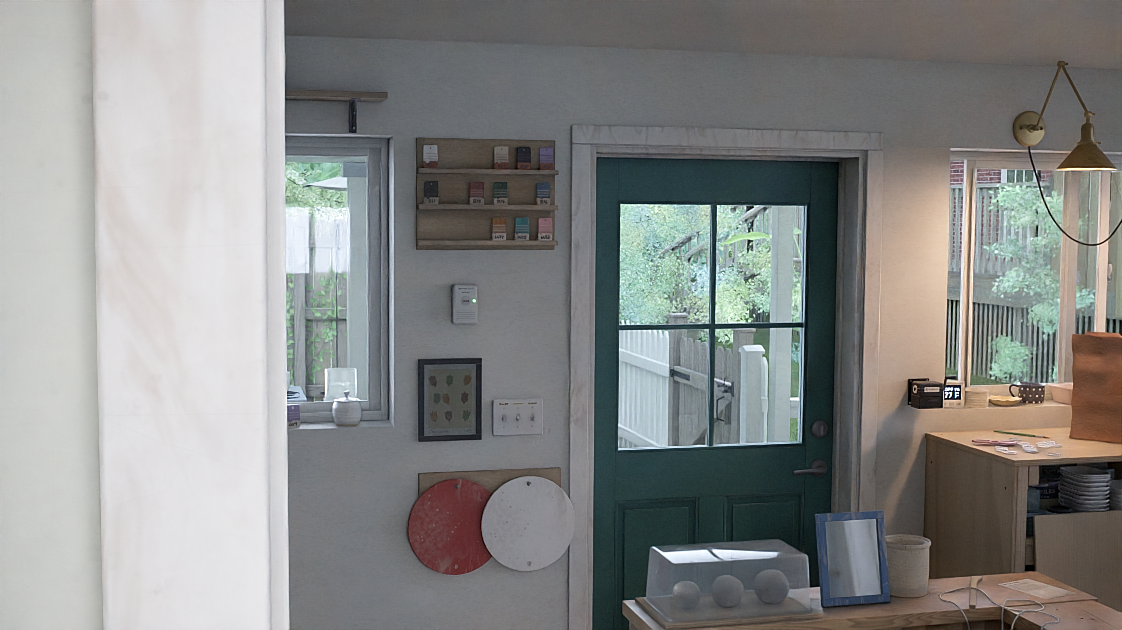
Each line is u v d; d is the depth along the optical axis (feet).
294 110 13.415
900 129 15.067
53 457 1.612
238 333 1.614
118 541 1.597
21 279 1.589
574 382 14.296
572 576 14.448
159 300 1.589
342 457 13.786
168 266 1.588
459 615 14.214
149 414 1.595
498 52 13.880
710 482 15.290
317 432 13.704
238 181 1.601
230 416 1.619
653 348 30.452
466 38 13.719
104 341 1.577
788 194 15.270
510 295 14.099
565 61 14.061
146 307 1.585
